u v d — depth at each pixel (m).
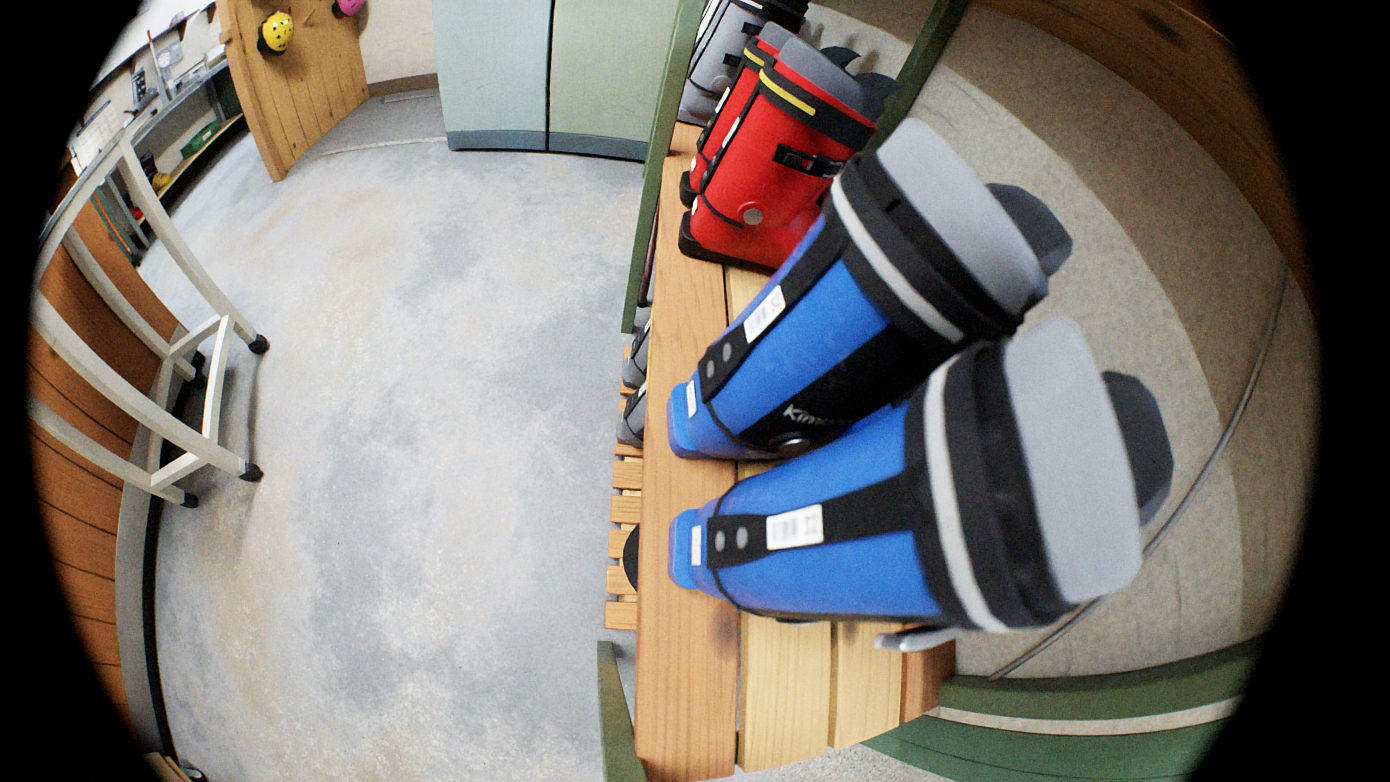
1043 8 0.095
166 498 0.270
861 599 0.106
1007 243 0.086
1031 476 0.058
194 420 0.476
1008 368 0.075
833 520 0.116
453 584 0.588
